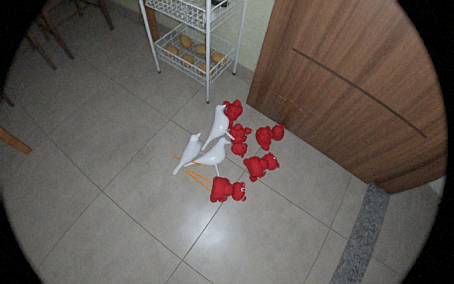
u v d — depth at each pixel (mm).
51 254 749
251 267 800
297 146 1052
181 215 870
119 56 1244
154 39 1297
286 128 1074
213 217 876
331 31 572
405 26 418
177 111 1094
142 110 1082
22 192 843
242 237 849
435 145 576
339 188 969
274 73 848
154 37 1279
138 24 1393
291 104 920
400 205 947
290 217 897
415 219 917
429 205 952
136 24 1392
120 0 1344
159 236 827
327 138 931
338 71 656
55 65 1190
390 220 912
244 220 879
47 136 979
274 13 645
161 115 1076
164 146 1002
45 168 906
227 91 1175
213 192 834
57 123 1014
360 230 886
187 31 1182
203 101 1133
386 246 856
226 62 1107
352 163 939
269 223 880
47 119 1020
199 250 816
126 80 1163
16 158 911
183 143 1015
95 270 747
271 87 921
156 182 923
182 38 1093
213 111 1109
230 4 904
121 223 837
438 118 510
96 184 898
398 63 504
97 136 999
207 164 937
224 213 886
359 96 670
